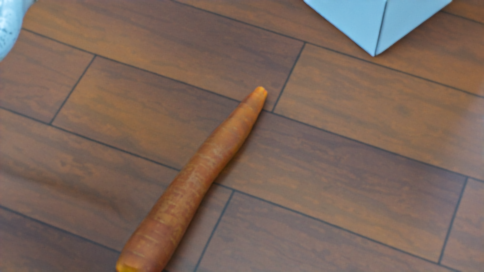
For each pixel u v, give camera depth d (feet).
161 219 1.680
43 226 1.766
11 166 1.850
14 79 1.989
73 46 2.048
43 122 1.918
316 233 1.761
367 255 1.732
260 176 1.840
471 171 1.850
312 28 2.086
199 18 2.103
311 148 1.882
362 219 1.780
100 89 1.973
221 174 1.842
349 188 1.824
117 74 1.999
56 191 1.815
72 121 1.921
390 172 1.848
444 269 1.715
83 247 1.739
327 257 1.729
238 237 1.754
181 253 1.732
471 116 1.935
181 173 1.765
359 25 2.001
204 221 1.775
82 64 2.016
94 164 1.855
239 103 1.953
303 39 2.065
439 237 1.757
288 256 1.730
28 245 1.741
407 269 1.715
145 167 1.851
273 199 1.807
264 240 1.751
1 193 1.811
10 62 2.018
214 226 1.769
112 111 1.937
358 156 1.871
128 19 2.099
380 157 1.870
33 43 2.053
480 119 1.931
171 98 1.960
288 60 2.027
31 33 2.071
